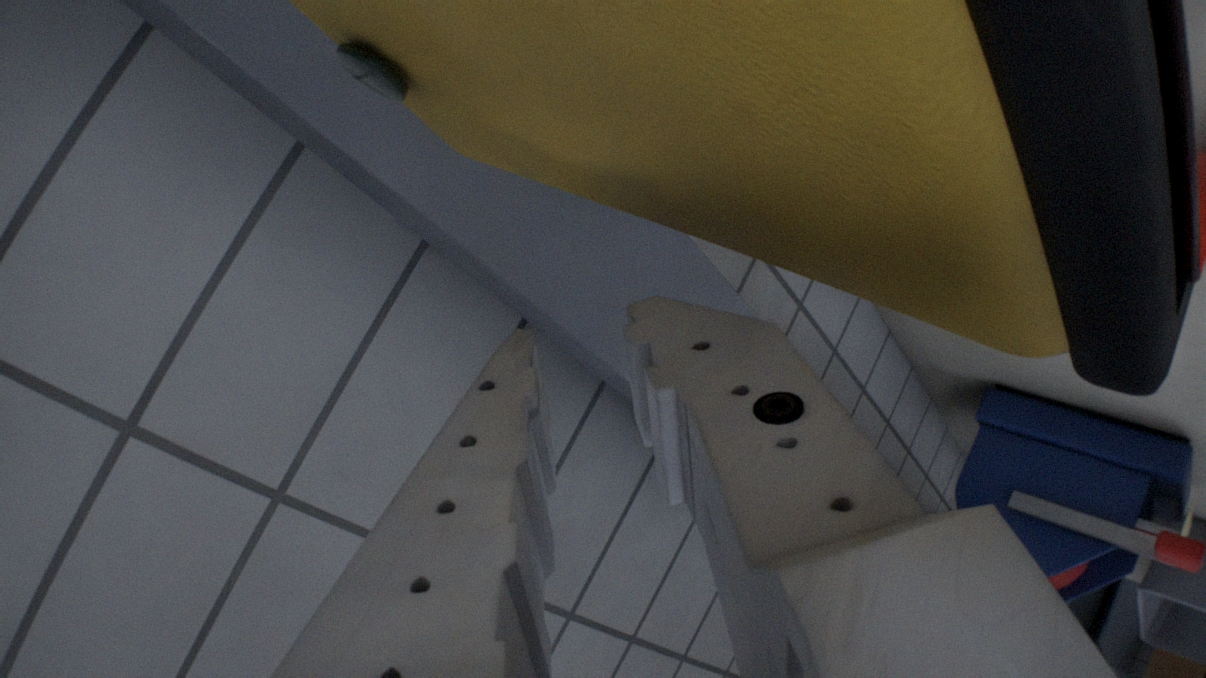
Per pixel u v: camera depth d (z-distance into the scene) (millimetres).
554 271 294
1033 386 562
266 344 284
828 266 94
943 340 572
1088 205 58
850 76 58
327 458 311
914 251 77
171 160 247
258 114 263
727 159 84
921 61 52
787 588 60
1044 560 524
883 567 60
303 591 316
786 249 97
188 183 253
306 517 310
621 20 70
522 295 287
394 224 308
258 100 223
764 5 56
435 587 78
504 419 97
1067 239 63
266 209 273
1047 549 525
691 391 96
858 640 55
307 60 216
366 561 82
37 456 238
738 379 96
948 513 67
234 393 280
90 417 247
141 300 251
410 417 333
